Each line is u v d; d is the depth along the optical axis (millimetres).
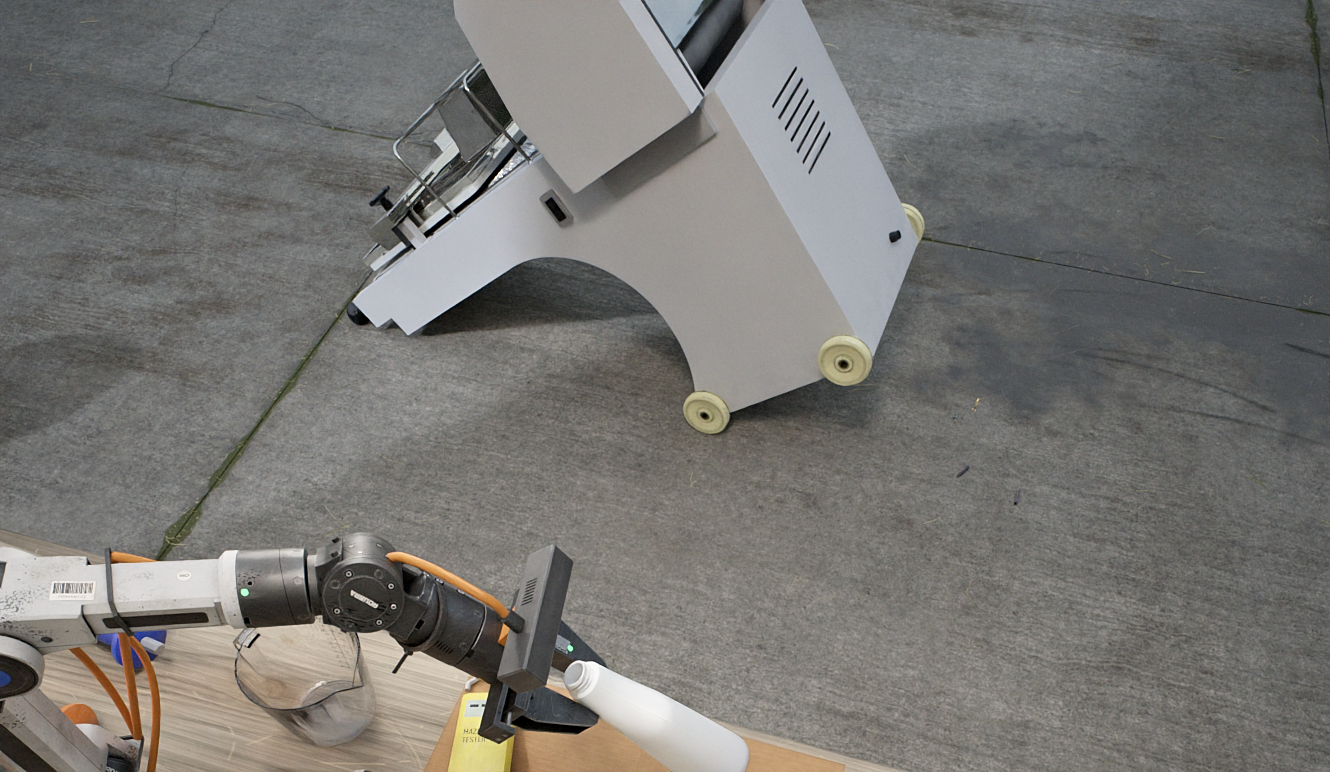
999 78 3442
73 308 2707
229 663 1089
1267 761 1993
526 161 2082
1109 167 3150
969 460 2439
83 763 793
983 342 2680
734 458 2432
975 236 2941
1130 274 2851
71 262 2816
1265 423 2524
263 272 2803
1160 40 3604
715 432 2456
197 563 646
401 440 2450
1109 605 2202
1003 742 2009
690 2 1773
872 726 2025
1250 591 2228
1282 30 3658
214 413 2493
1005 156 3176
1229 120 3312
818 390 2568
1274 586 2237
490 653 713
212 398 2522
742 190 1894
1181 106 3357
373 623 669
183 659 1091
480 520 2312
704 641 2134
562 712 750
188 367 2584
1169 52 3557
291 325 2680
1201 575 2251
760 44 1875
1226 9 3742
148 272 2796
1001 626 2166
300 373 2577
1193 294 2805
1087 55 3537
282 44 3504
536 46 1714
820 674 2092
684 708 788
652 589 2209
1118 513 2351
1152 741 2015
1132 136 3251
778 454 2441
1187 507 2364
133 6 3640
